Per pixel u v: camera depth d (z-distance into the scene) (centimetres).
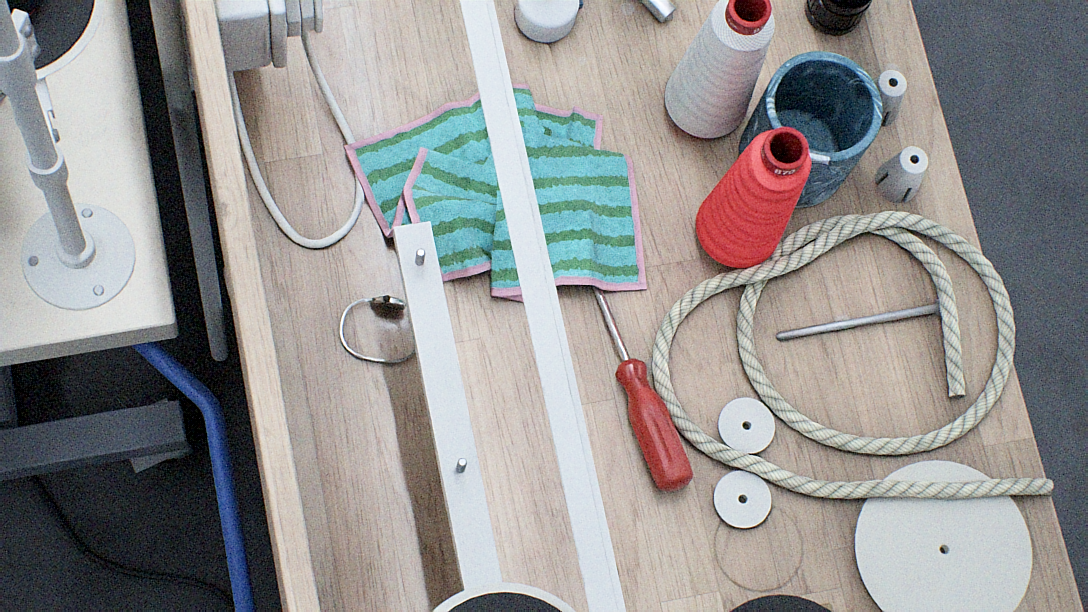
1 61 105.6
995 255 230.4
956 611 133.6
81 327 137.9
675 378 137.4
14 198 140.2
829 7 143.3
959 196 144.0
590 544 79.6
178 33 137.9
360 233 138.1
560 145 138.5
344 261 137.3
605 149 142.1
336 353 135.2
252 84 140.6
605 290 138.8
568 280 136.5
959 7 239.9
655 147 142.5
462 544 120.0
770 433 136.2
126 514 210.1
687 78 136.3
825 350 139.2
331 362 135.0
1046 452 223.6
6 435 197.2
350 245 137.7
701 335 138.5
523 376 136.2
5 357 138.4
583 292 138.6
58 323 137.8
